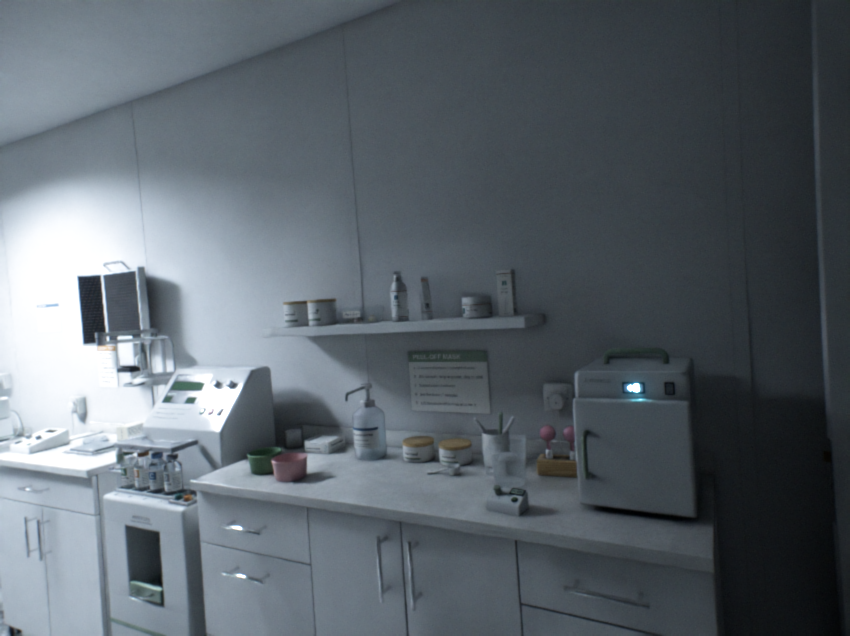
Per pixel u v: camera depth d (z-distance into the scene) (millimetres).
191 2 1805
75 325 2900
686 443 1182
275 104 2163
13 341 3192
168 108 2457
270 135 2185
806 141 1363
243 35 2033
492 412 1801
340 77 2006
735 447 1474
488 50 1734
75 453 2390
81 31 1950
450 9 1787
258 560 1653
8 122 2770
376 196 1965
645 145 1533
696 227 1485
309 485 1616
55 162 2890
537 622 1241
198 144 2382
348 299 2052
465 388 1837
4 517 2469
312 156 2092
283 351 2223
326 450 1940
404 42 1874
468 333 1825
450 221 1832
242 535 1680
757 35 1399
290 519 1582
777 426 1427
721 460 1492
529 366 1731
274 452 1842
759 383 1439
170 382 2236
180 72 2307
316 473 1727
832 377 1192
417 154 1876
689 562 1064
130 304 2574
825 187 1179
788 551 1434
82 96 2499
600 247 1606
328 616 1534
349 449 1985
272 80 2162
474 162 1778
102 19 1880
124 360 2619
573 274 1648
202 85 2347
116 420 2782
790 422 1413
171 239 2504
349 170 2012
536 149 1679
